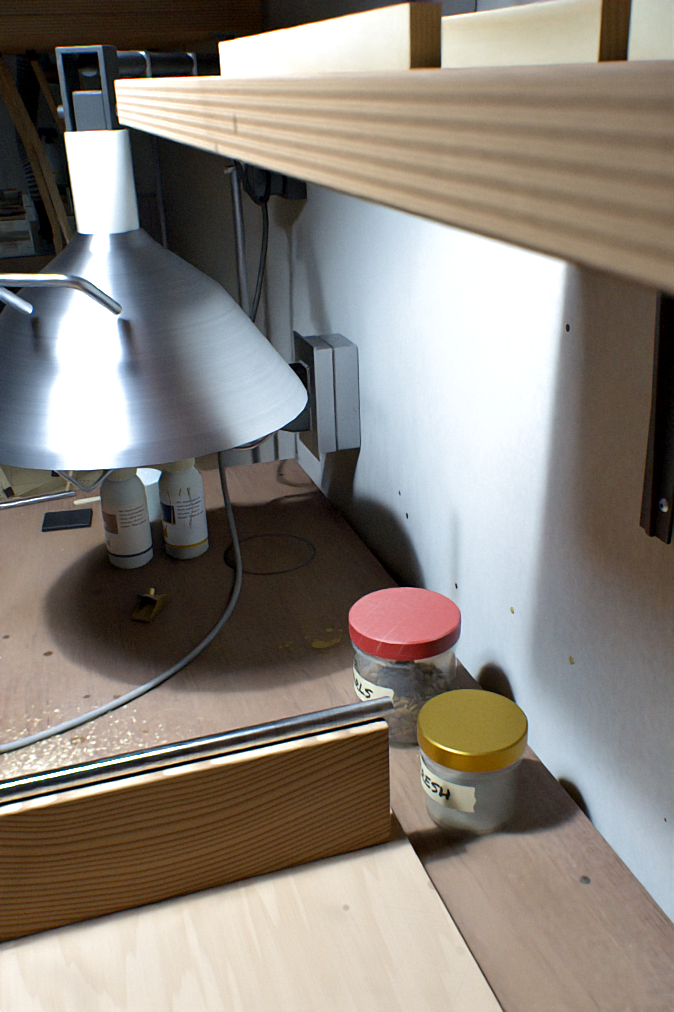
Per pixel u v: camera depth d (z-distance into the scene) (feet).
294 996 1.596
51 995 1.614
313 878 1.828
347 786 1.820
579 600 2.001
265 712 2.409
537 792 2.110
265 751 1.743
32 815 1.637
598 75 0.302
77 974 1.650
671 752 1.766
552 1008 1.627
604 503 1.851
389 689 2.194
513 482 2.205
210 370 2.119
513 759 1.926
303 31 0.897
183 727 2.365
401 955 1.662
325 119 0.558
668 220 0.280
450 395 2.467
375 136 0.488
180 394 2.067
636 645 1.822
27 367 2.076
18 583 3.076
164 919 1.752
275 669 2.581
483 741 1.924
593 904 1.824
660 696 1.772
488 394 2.257
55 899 1.716
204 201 5.173
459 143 0.400
